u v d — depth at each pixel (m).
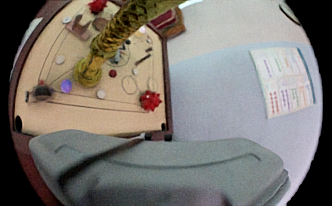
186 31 0.686
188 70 0.646
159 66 0.582
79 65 0.186
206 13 0.578
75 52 0.192
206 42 0.579
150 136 0.117
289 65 0.204
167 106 0.556
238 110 0.440
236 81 0.458
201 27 0.606
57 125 0.143
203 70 0.583
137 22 0.097
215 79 0.534
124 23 0.095
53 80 0.138
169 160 0.053
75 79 0.192
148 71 0.490
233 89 0.466
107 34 0.109
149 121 0.446
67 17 0.114
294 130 0.177
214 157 0.054
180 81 0.673
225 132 0.468
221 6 0.485
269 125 0.313
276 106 0.292
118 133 0.308
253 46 0.378
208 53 0.569
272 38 0.265
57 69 0.146
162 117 0.532
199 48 0.609
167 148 0.069
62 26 0.117
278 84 0.284
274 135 0.281
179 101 0.661
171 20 0.618
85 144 0.053
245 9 0.348
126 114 0.350
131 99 0.380
